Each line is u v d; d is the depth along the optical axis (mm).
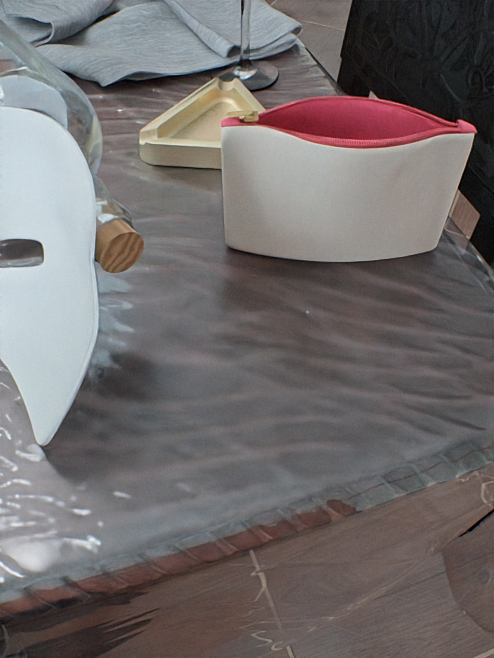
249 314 401
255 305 406
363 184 362
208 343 387
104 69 550
